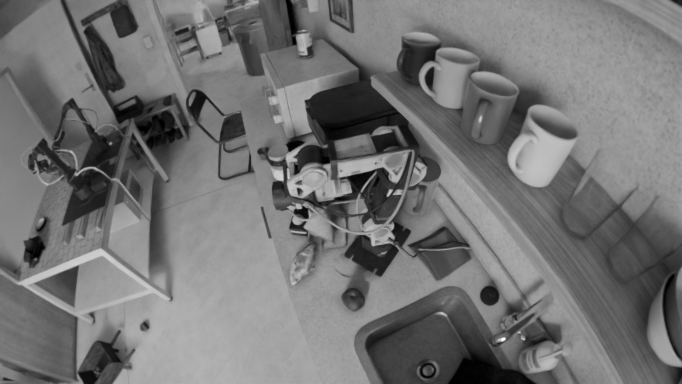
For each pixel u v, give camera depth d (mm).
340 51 1302
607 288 224
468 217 768
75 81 1870
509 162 328
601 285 229
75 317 1421
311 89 1040
